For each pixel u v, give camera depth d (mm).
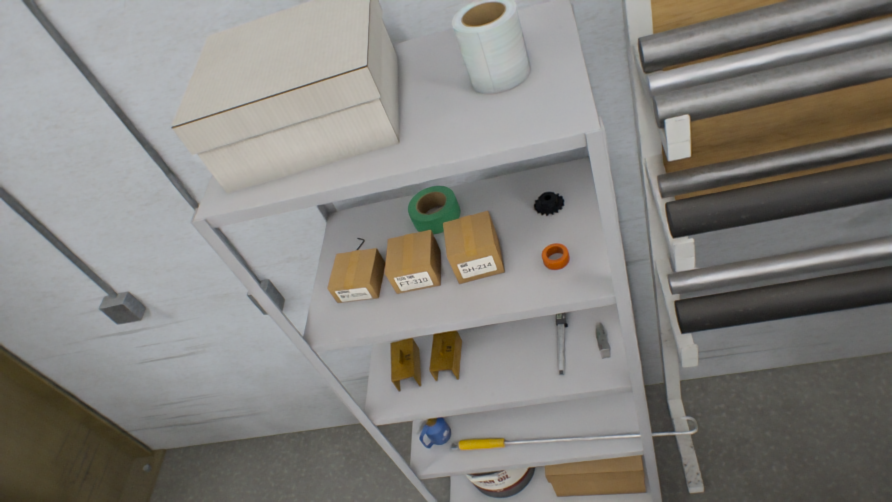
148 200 1843
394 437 2739
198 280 2109
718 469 2269
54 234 1955
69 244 1988
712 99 1088
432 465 2016
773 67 1144
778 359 2404
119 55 1497
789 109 1496
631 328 1399
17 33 1459
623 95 1557
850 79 1048
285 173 1179
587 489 2202
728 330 2272
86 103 1598
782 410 2339
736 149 1586
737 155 1600
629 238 1929
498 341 1794
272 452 2872
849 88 1452
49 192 1825
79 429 2784
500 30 1077
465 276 1451
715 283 1691
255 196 1169
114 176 1776
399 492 2566
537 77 1157
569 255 1431
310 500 2658
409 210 1618
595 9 1396
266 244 1974
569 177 1599
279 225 1911
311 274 2077
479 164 1068
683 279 1708
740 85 1079
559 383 1651
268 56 1156
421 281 1472
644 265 2020
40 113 1622
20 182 1798
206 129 1092
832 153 1349
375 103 1085
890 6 1138
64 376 2574
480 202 1634
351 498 2610
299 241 1961
